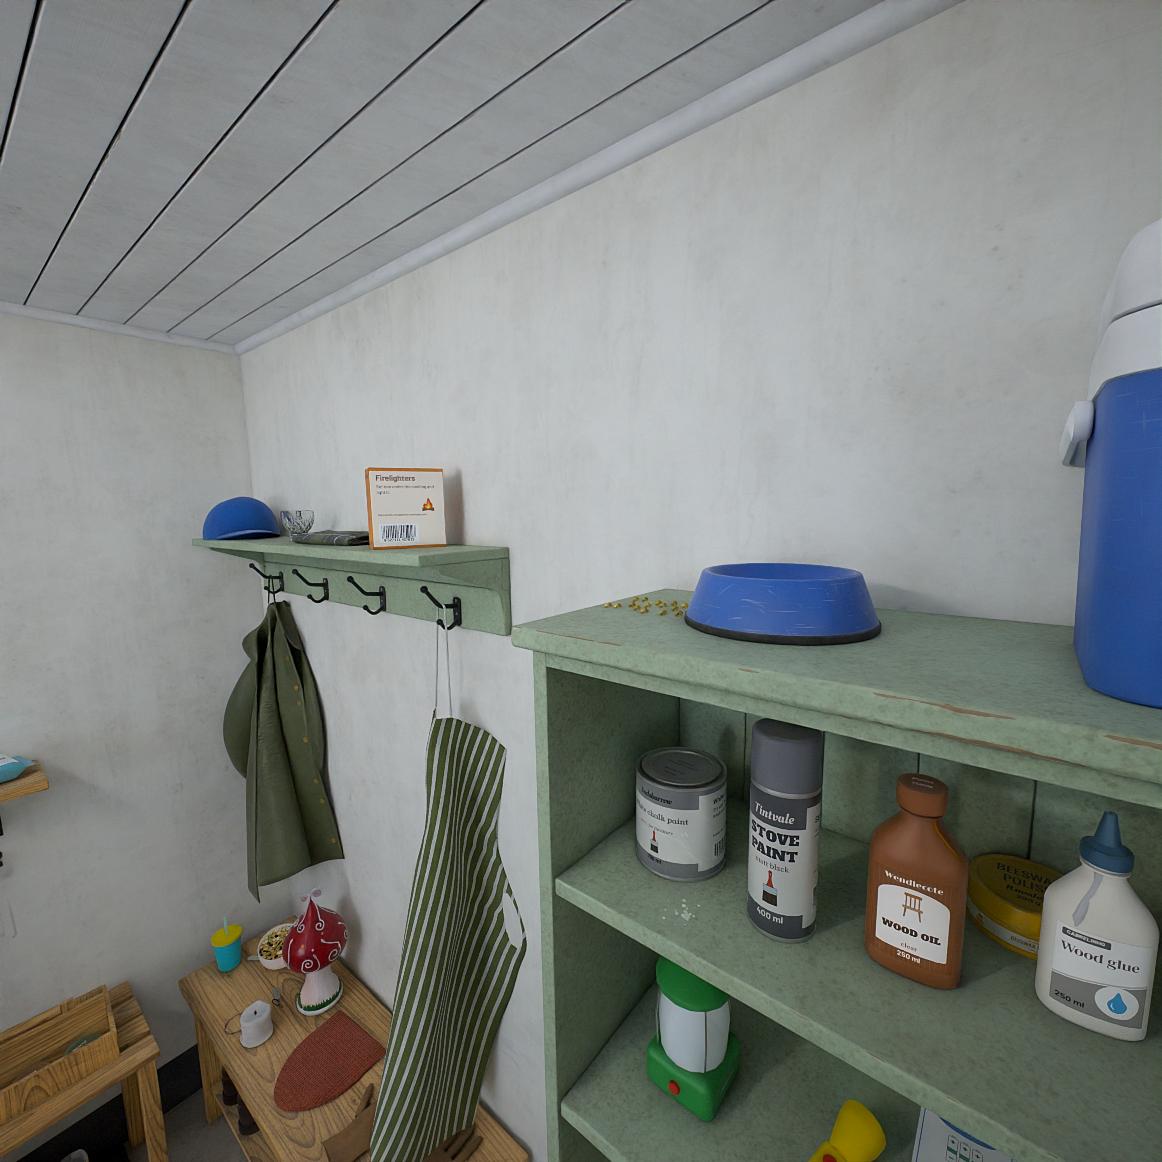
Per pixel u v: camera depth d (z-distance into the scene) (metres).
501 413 1.002
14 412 1.336
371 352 1.244
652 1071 0.659
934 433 0.589
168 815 1.641
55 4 0.545
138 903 1.599
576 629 0.552
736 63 0.632
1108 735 0.290
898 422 0.608
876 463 0.627
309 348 1.421
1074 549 0.528
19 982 1.414
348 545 1.124
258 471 1.710
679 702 0.815
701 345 0.744
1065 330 0.515
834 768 0.681
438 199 0.900
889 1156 0.590
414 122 0.719
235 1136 1.533
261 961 1.643
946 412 0.580
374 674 1.398
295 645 1.610
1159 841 0.503
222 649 1.722
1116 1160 0.342
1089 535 0.377
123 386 1.491
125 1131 1.613
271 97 0.672
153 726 1.597
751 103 0.666
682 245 0.745
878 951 0.488
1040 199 0.515
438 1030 1.102
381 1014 1.517
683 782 0.597
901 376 0.602
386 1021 1.496
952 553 0.590
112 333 1.466
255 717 1.614
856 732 0.387
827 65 0.610
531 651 1.022
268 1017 1.451
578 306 0.866
